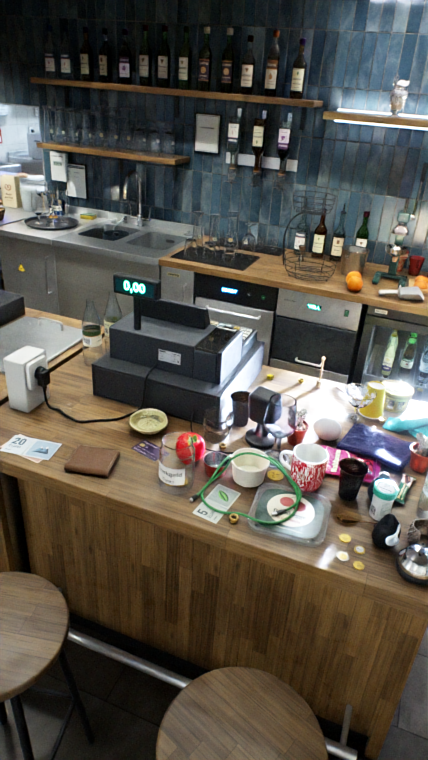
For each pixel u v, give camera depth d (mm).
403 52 2711
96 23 3196
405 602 1054
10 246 3333
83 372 1746
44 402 1572
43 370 1492
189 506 1230
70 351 1870
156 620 1743
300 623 1505
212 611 1622
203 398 1484
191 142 3288
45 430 1450
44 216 3587
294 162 3110
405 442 1490
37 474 1298
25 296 3460
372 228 3120
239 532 1169
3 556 1782
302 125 3015
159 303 1618
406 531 1208
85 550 1721
